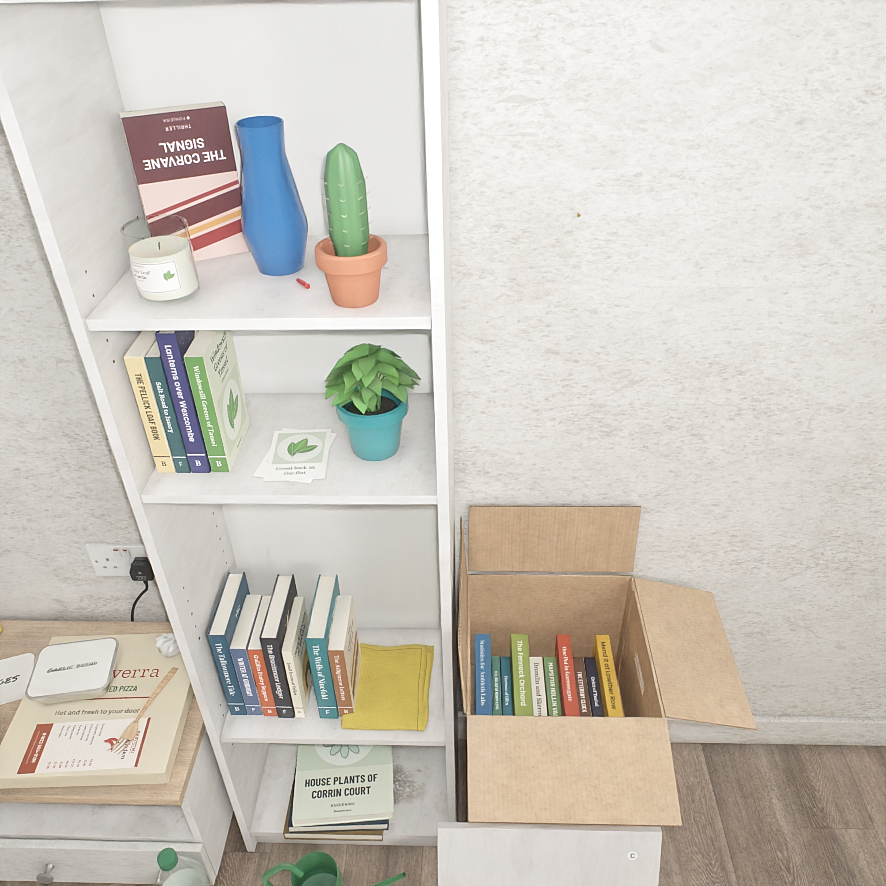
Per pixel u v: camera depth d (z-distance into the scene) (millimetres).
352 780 1687
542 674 1555
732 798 1794
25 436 1441
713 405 1351
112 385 1038
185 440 1128
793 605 1636
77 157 946
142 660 1567
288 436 1230
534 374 1327
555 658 1586
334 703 1478
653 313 1252
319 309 969
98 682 1471
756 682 1788
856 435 1378
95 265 991
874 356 1285
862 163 1105
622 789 1222
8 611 1730
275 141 961
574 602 1609
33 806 1560
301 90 1052
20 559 1632
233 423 1179
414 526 1511
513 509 1484
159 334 1027
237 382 1199
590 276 1219
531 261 1208
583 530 1506
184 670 1545
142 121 980
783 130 1082
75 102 941
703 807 1778
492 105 1076
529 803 1213
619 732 1280
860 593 1609
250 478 1151
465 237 1188
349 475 1151
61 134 909
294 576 1603
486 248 1198
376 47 1018
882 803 1776
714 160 1109
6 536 1594
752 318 1252
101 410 1035
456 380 1339
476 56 1040
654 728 1283
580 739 1275
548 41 1027
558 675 1567
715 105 1066
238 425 1204
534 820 1197
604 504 1491
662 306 1245
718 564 1574
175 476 1159
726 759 1872
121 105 1065
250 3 993
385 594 1626
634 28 1015
